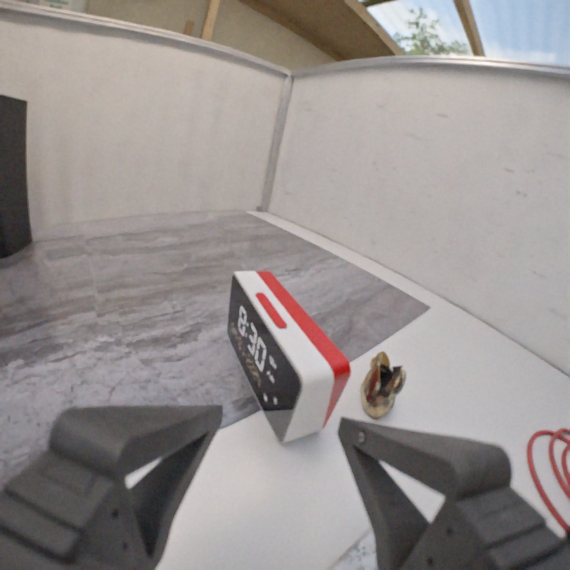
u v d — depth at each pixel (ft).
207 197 2.735
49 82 1.119
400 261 2.055
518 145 1.116
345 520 0.434
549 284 1.142
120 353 0.755
